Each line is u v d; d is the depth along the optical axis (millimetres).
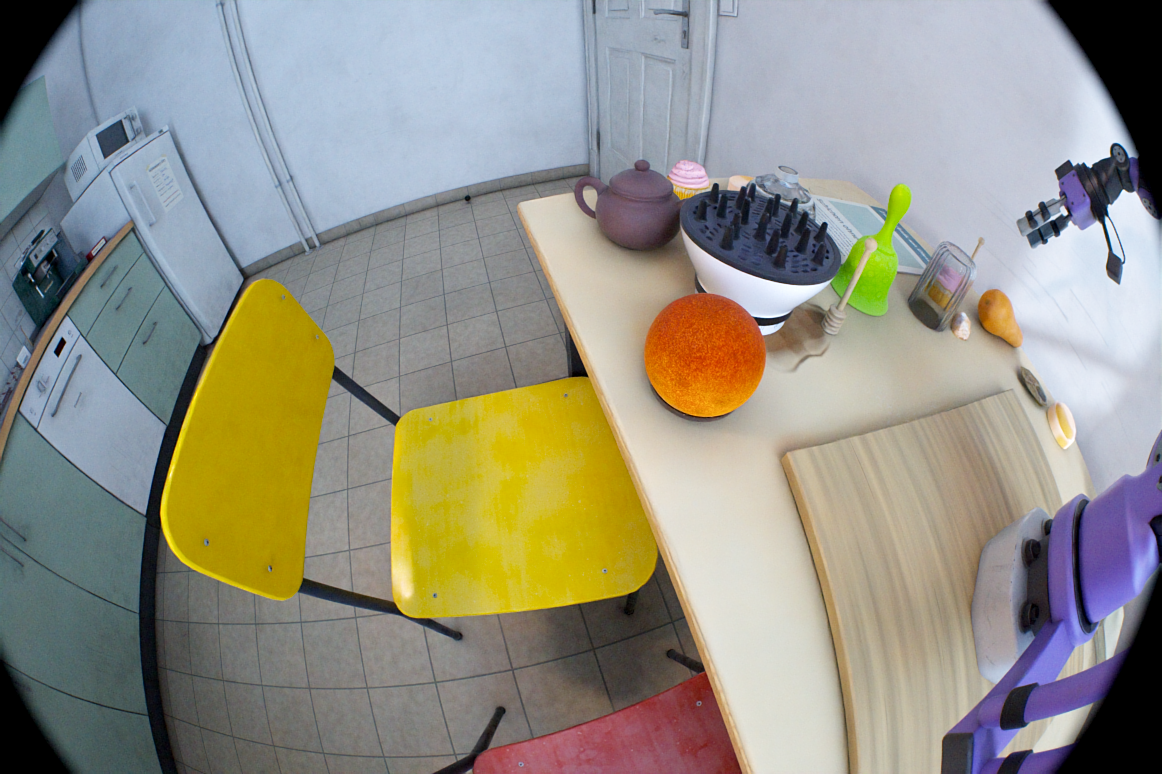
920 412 267
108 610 472
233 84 1049
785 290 255
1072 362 206
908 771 86
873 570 186
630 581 482
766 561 216
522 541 526
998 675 89
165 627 708
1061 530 83
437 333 1442
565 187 2137
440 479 590
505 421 647
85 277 597
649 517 254
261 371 358
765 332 327
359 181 1839
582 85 1761
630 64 1295
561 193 2088
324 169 1696
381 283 1685
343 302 1631
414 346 1410
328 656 764
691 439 275
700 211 289
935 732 97
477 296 1555
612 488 566
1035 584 94
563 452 607
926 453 228
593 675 752
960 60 203
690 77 987
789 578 207
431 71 1485
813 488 227
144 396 980
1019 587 106
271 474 339
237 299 1823
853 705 137
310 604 851
